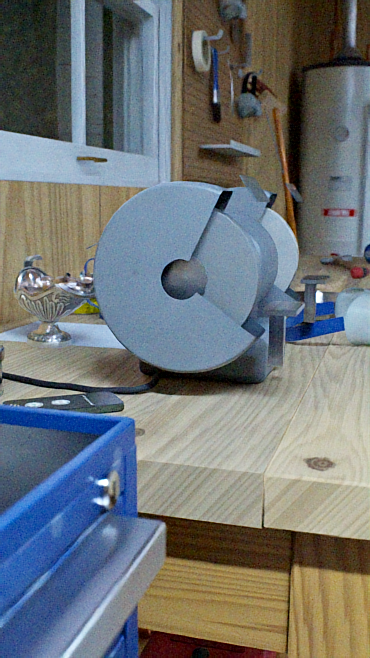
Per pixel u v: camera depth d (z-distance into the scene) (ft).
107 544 1.216
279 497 1.792
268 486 1.795
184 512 1.871
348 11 12.875
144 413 2.288
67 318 4.095
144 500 1.898
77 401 2.316
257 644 2.014
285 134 12.946
